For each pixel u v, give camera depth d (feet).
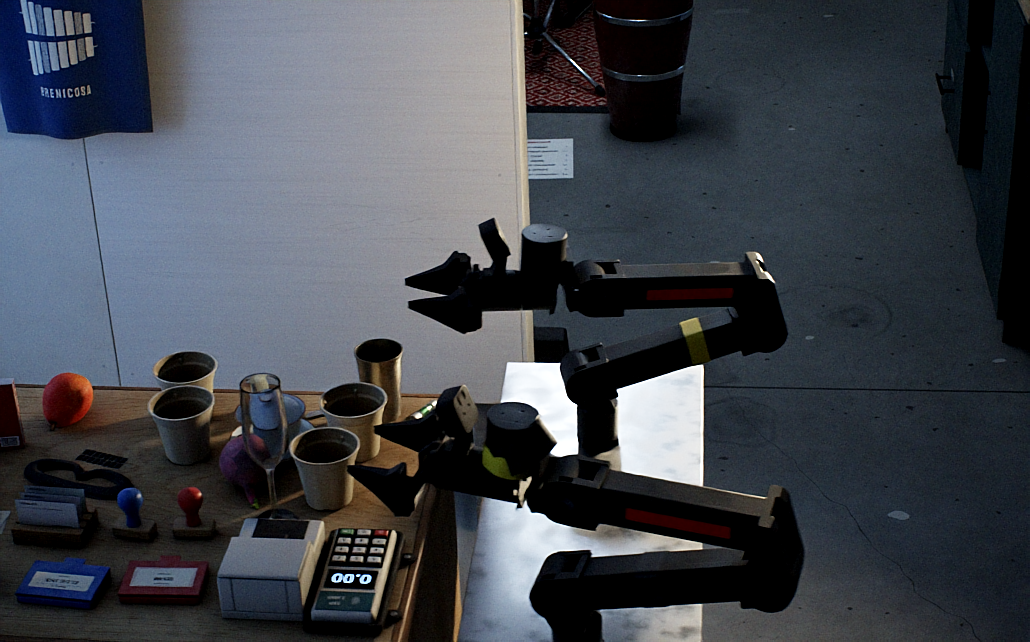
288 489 8.370
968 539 12.814
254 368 12.594
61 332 12.616
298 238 12.084
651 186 18.110
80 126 11.541
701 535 6.914
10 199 12.162
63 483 8.407
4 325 12.638
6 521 8.208
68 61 11.328
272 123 11.711
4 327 12.645
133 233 12.190
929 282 16.170
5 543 8.059
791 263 16.579
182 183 11.978
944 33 21.604
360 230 12.011
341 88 11.550
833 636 11.948
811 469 13.672
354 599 7.489
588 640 7.328
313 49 11.443
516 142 11.606
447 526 9.002
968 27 16.999
